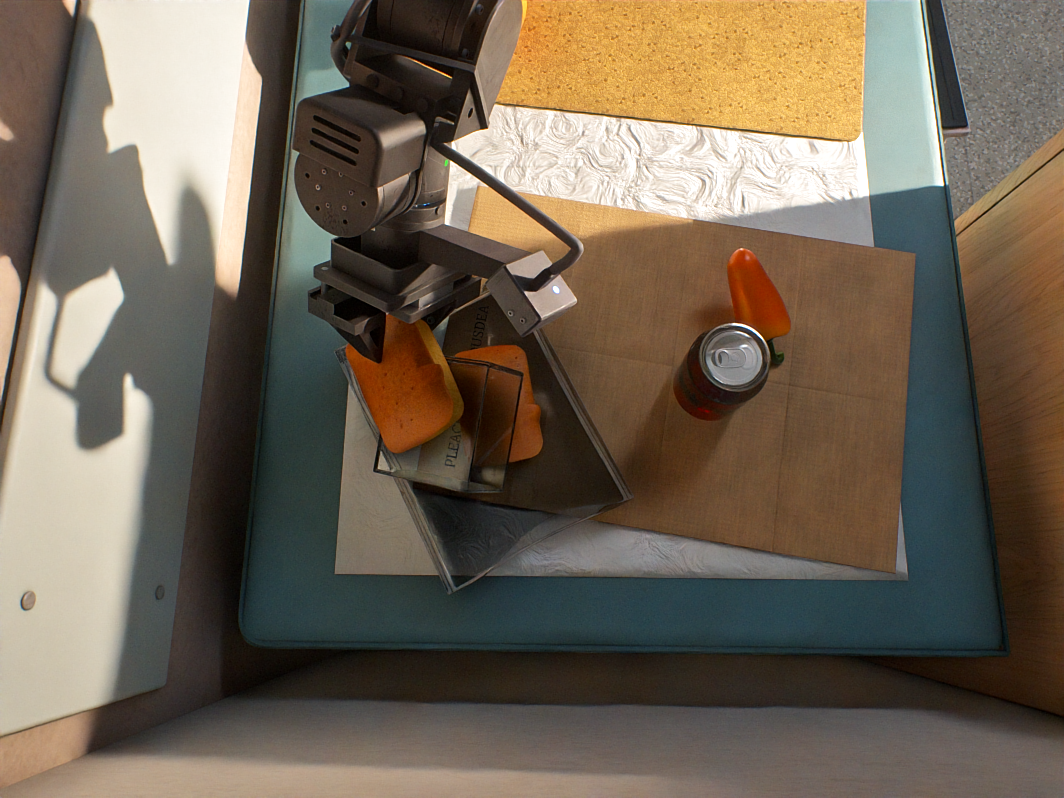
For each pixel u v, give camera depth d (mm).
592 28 746
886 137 717
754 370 559
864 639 610
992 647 611
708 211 700
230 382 680
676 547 627
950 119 1249
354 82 428
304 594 621
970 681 758
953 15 1565
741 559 624
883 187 704
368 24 418
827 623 612
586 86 730
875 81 732
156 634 532
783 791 408
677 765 460
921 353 666
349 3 758
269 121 769
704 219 698
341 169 400
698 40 741
